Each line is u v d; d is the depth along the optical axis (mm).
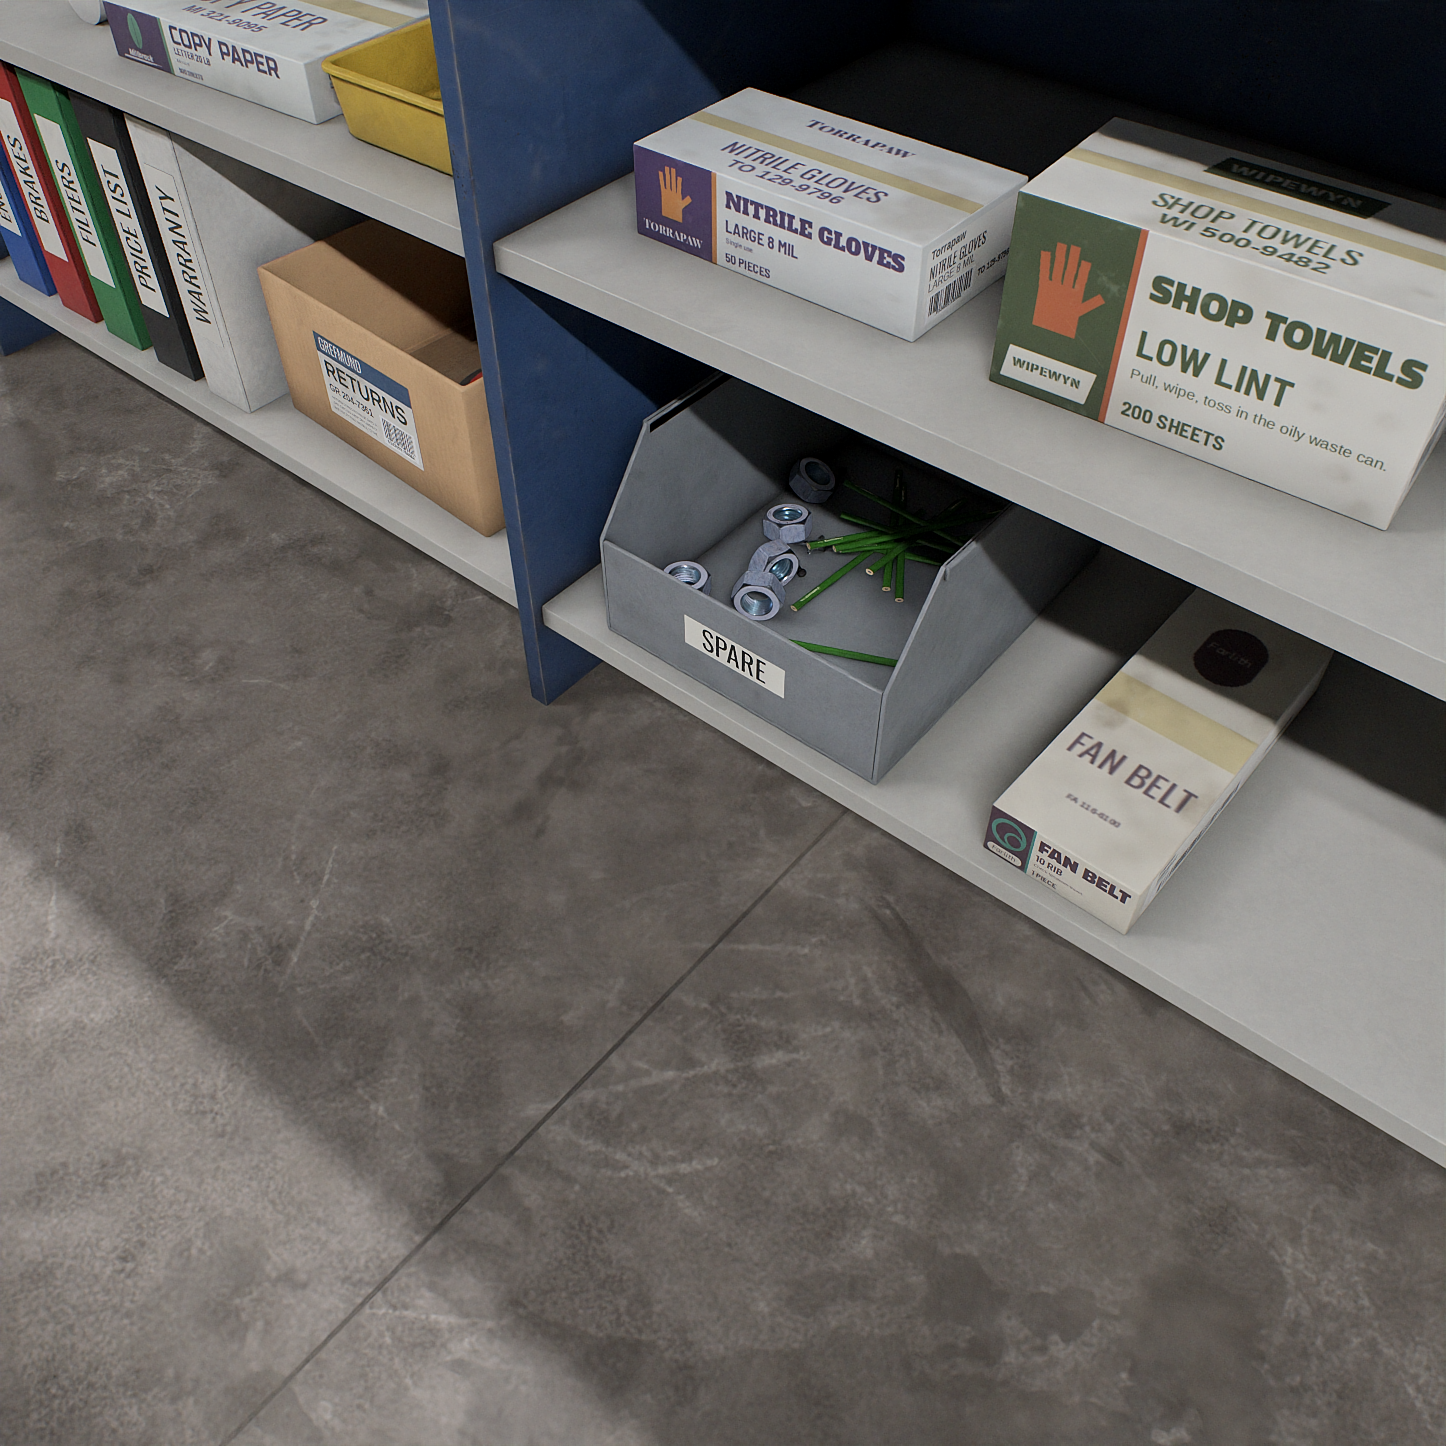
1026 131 1037
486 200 887
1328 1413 812
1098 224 685
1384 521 687
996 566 997
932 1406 819
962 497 1244
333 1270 879
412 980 1035
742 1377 832
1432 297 626
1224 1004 882
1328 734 1051
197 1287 870
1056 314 733
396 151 1001
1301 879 953
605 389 1086
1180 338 696
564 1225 901
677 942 1059
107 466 1503
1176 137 749
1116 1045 994
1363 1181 917
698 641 1056
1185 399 716
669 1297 867
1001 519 953
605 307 872
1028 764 1030
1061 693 1083
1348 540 686
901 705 975
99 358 1663
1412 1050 857
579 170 942
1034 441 746
